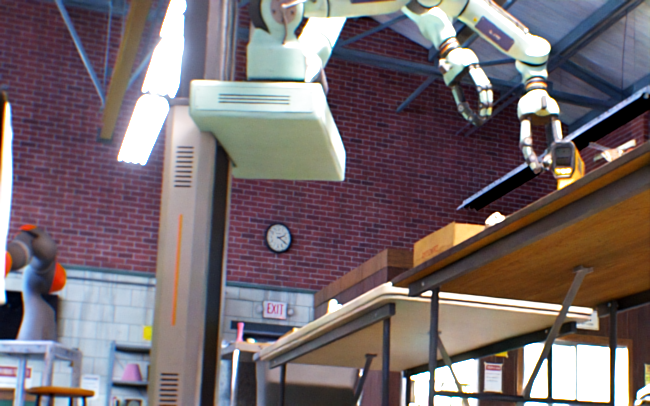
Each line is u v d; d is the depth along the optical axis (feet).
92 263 44.971
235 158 9.332
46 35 45.628
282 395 15.308
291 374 16.516
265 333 47.602
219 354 9.136
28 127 44.731
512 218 7.892
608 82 49.724
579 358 53.099
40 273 19.852
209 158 8.702
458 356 14.560
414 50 52.934
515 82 52.941
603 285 10.113
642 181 6.482
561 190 7.195
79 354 20.797
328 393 16.739
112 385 44.561
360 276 42.220
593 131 41.396
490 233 8.252
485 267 9.451
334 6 8.636
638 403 31.295
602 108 49.940
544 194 54.787
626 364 43.005
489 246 8.559
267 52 8.374
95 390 44.243
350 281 43.467
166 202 8.578
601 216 7.659
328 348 14.343
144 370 45.189
